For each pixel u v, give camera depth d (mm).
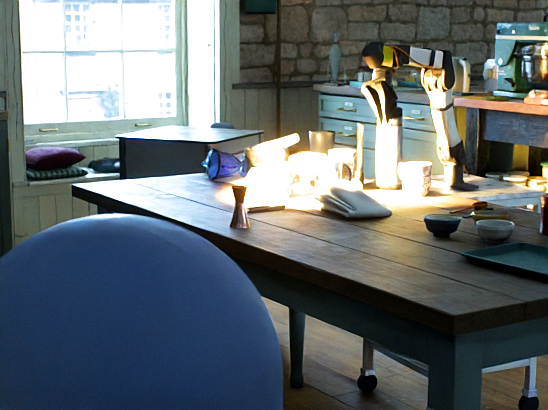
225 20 6169
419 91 5607
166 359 1271
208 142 3963
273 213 2928
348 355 4272
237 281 1407
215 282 1363
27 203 5711
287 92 6491
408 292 2090
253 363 1353
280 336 4523
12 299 1313
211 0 6193
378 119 3172
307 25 6559
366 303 2153
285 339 4481
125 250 1341
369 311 2270
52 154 5761
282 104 6485
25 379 1262
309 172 3346
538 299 2043
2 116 4912
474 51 7303
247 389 1338
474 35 7281
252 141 4301
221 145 4058
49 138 6126
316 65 6641
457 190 3508
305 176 3355
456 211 2934
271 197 3189
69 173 5797
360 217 2832
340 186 2996
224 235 2630
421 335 2132
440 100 3465
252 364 1351
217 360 1307
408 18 6960
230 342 1328
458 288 2123
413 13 6968
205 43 6300
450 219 2660
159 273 1324
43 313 1283
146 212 2977
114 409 1248
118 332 1266
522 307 2022
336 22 6660
